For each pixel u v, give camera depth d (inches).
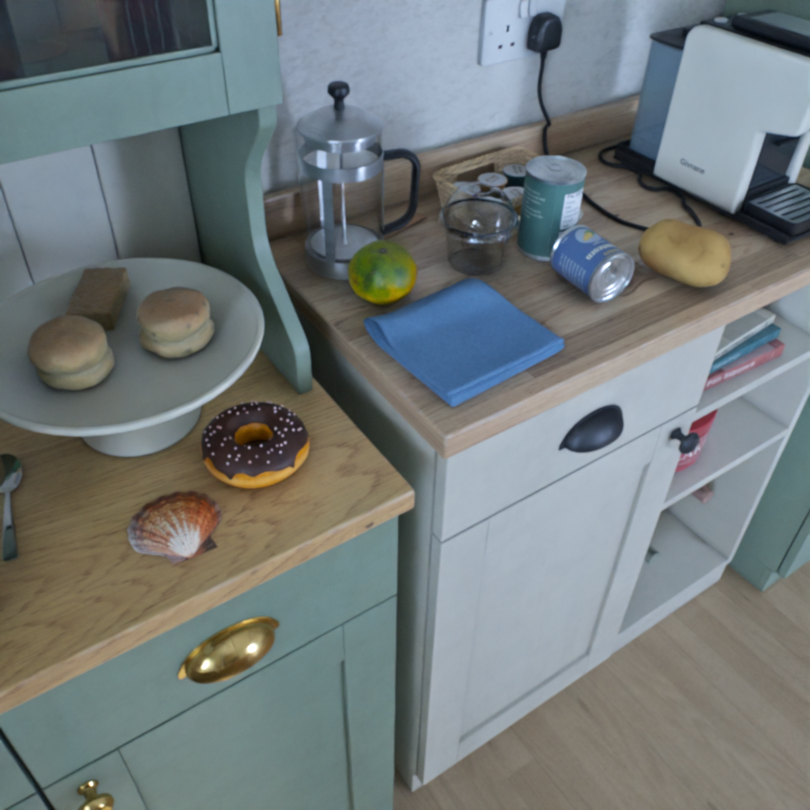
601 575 49.29
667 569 64.28
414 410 31.21
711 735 57.54
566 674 55.39
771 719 58.53
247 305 31.63
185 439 31.76
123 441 30.90
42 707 25.51
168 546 27.13
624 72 50.16
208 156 32.77
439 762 50.76
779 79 37.81
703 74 41.13
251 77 25.22
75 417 26.47
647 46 50.01
